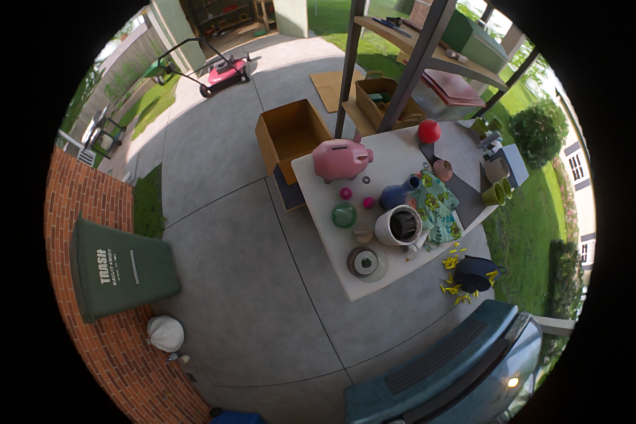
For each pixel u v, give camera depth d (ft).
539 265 3.484
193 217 3.981
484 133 1.516
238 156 4.280
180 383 2.469
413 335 3.458
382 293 3.687
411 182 1.118
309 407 2.998
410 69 0.897
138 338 2.145
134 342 1.884
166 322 2.903
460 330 2.455
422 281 3.721
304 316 3.595
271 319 3.569
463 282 3.299
